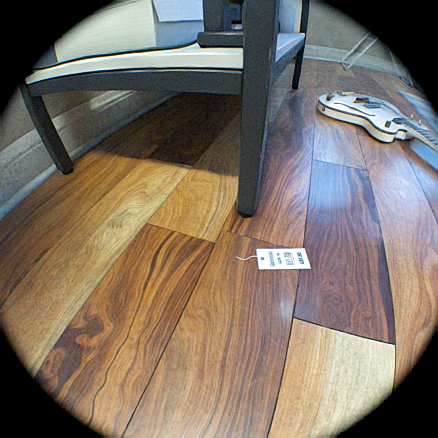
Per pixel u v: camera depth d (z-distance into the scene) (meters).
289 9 0.664
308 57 1.983
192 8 0.350
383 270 0.329
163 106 0.912
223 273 0.338
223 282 0.327
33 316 0.287
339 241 0.375
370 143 0.641
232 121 0.763
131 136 0.705
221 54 0.241
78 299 0.310
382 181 0.499
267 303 0.302
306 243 0.374
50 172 0.551
